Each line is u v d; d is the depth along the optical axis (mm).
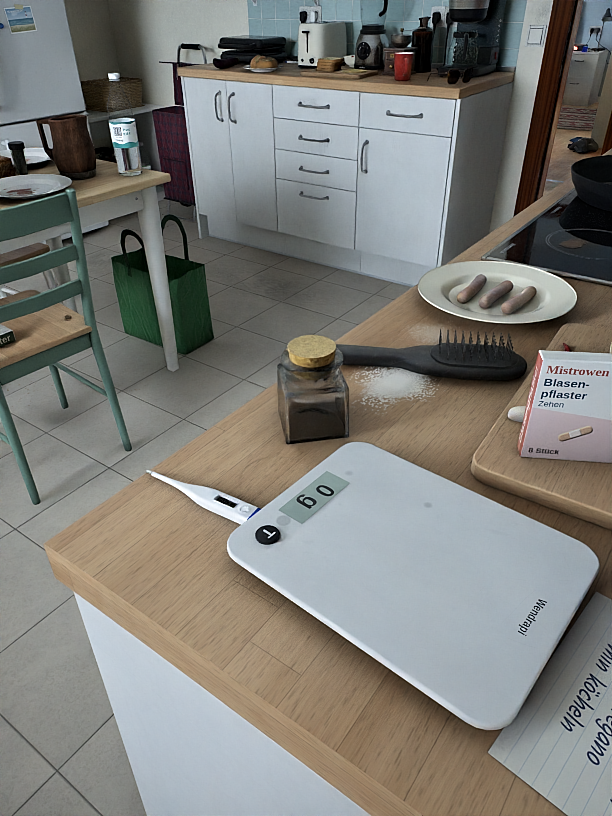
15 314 1600
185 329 2541
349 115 2844
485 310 792
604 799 322
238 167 3366
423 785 328
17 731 1285
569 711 359
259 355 2577
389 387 651
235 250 3618
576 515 487
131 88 4074
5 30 3068
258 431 590
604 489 493
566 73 2860
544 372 479
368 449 535
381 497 485
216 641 401
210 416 2212
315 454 560
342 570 425
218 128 3324
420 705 364
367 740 347
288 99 2993
